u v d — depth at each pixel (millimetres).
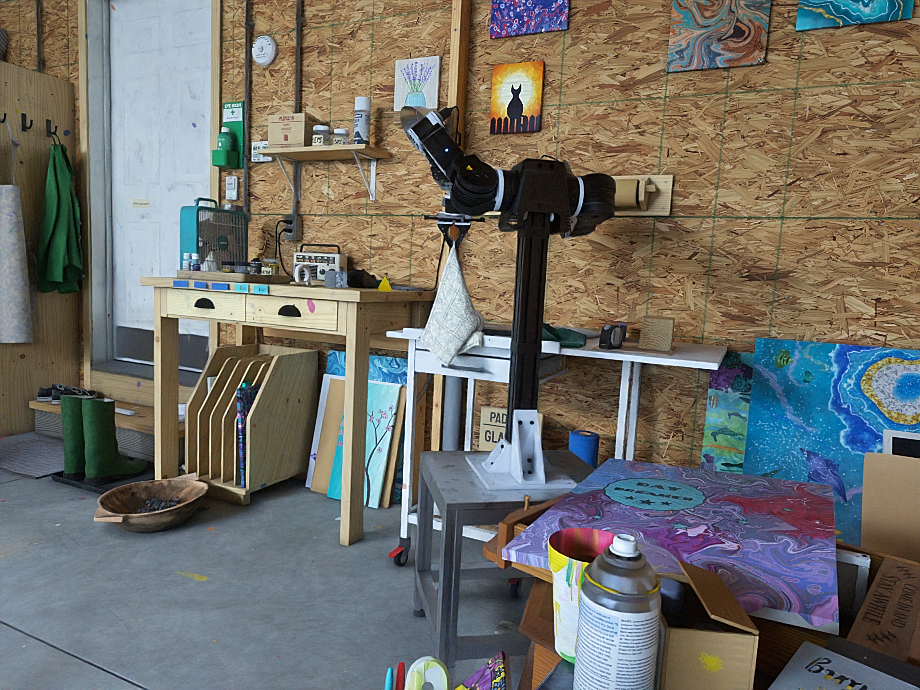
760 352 2055
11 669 1440
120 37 3416
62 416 2631
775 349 2042
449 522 1347
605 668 488
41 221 3291
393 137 2618
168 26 3259
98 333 3567
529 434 1537
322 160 2780
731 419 2110
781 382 1995
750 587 746
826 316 2003
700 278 2153
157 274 3440
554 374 2094
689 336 2184
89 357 3543
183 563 1996
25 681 1402
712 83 2088
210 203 3059
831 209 1973
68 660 1483
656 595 491
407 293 2318
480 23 2416
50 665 1462
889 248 1917
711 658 533
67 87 3405
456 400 2500
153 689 1398
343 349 2815
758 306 2084
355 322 2096
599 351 1693
